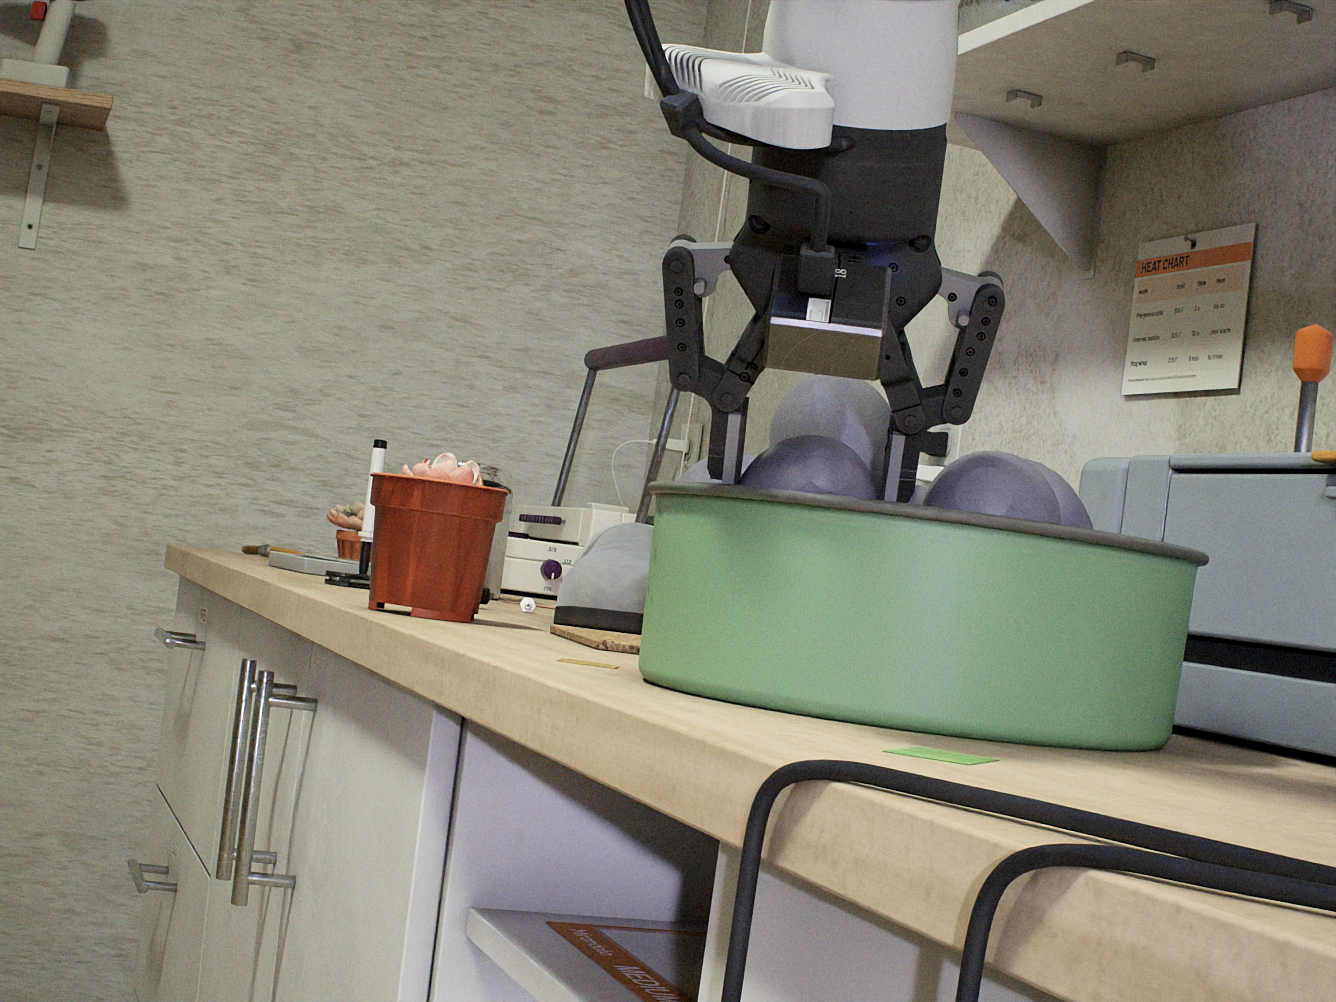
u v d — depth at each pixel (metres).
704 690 0.811
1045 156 1.829
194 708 2.064
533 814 1.066
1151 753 0.819
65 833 2.713
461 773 1.054
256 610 1.575
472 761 1.054
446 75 2.874
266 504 2.802
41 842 2.702
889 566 0.770
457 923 1.053
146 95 2.728
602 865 1.080
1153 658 0.808
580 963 0.944
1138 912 0.389
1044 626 0.772
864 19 0.709
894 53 0.714
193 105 2.751
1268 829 0.538
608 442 2.972
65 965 2.715
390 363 2.858
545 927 1.025
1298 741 0.891
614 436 2.975
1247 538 0.950
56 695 2.706
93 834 2.727
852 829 0.517
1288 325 1.542
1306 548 0.905
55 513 2.701
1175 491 1.015
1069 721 0.779
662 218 2.992
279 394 2.805
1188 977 0.369
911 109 0.726
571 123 2.941
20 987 2.694
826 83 0.716
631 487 2.986
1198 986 0.366
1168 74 1.562
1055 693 0.775
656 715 0.685
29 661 2.693
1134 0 1.385
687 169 2.993
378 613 1.208
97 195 2.709
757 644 0.792
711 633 0.809
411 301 2.866
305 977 1.305
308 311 2.816
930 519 0.765
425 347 2.875
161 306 2.744
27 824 2.695
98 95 2.508
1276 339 1.555
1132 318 1.756
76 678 2.716
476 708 0.890
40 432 2.691
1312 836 0.532
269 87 2.787
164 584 2.755
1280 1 1.325
